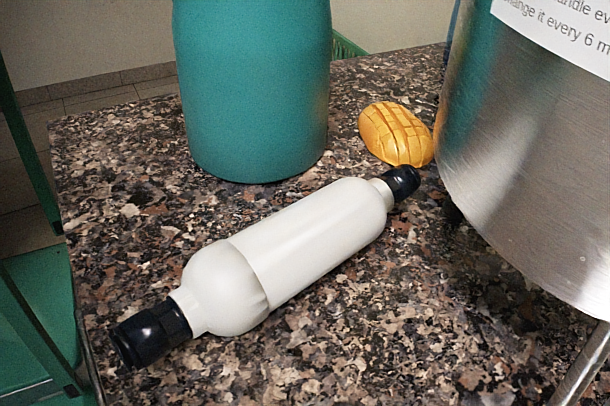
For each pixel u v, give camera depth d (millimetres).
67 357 767
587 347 183
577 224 144
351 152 413
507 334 279
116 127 380
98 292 246
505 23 147
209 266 220
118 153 352
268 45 288
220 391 216
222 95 300
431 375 247
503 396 243
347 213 280
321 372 237
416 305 286
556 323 291
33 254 1009
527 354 268
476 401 238
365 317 272
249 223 319
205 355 231
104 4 1764
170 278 266
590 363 182
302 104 332
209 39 278
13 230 1209
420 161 405
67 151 341
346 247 277
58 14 1653
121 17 1843
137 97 1937
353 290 288
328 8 326
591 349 180
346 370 241
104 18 1794
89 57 1831
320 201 279
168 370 219
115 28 1849
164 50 2061
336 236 270
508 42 147
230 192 341
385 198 318
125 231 288
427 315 281
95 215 294
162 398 206
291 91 317
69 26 1707
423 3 803
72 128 366
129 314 240
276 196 347
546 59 134
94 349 217
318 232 263
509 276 320
